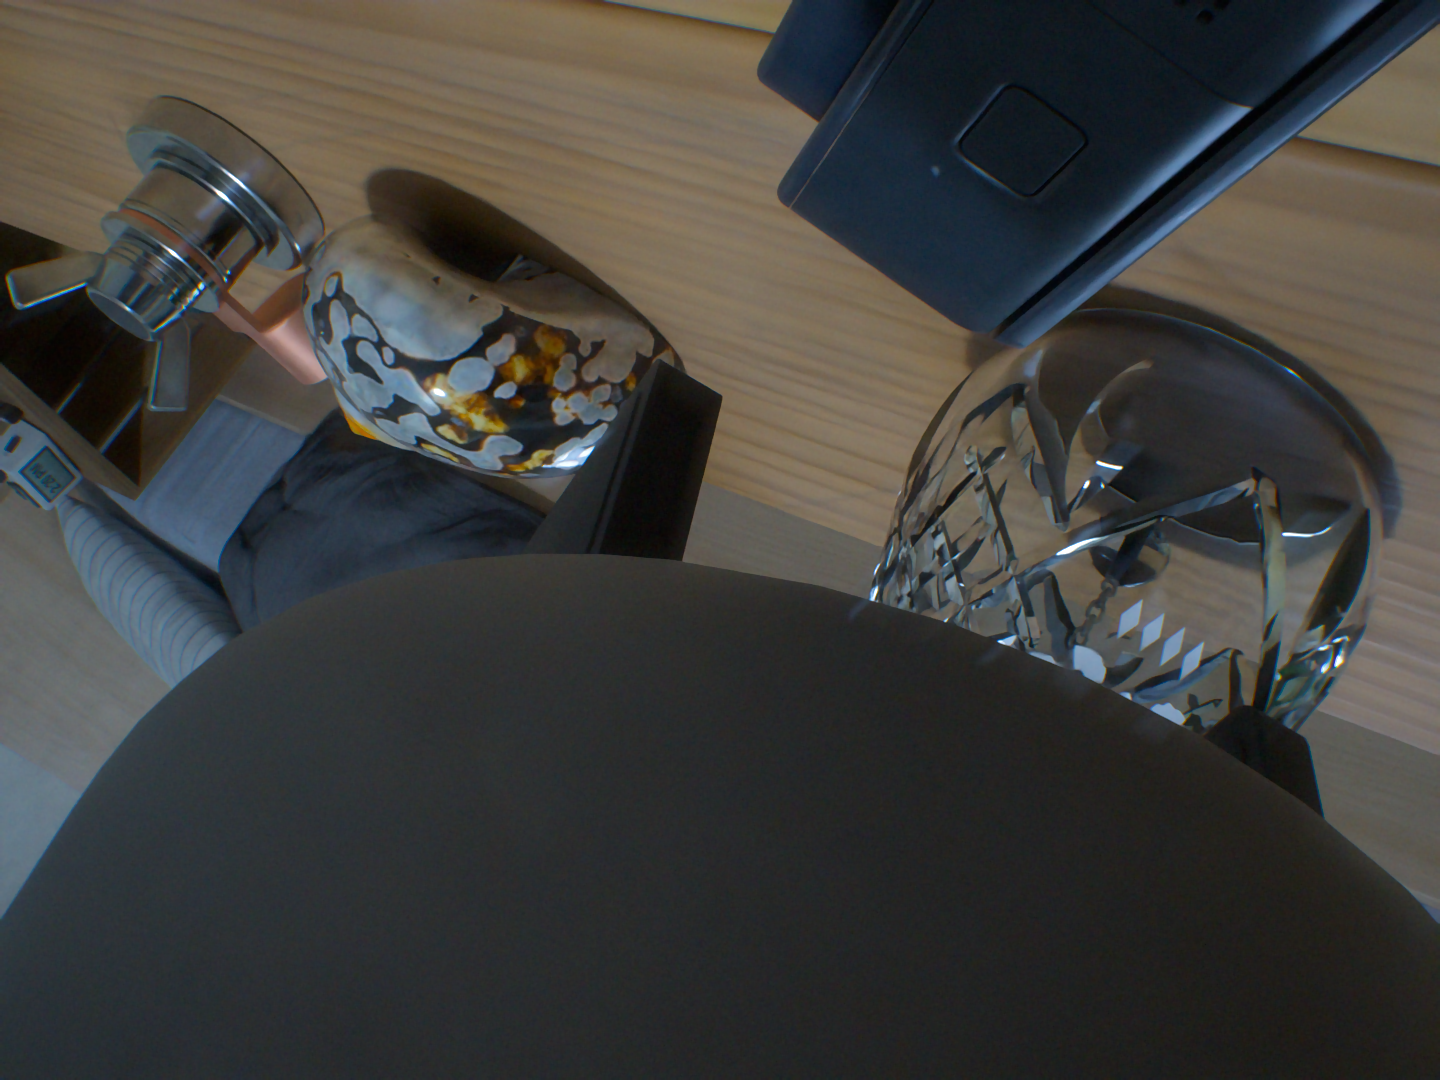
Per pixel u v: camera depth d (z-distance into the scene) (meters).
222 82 0.321
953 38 0.113
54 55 0.357
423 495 1.967
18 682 2.403
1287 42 0.097
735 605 0.061
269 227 0.348
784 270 0.265
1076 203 0.122
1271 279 0.201
